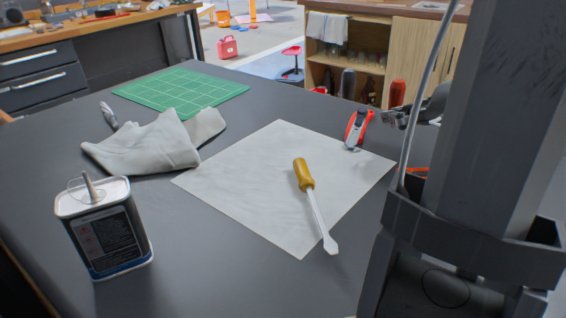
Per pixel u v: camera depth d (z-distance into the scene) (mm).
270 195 531
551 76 128
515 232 158
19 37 1994
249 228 474
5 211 524
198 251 445
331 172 574
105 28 2263
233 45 4350
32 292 669
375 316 214
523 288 164
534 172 143
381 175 562
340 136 671
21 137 715
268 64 4156
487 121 145
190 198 533
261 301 382
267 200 521
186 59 3535
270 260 429
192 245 454
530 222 157
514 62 133
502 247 157
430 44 2094
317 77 2964
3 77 1941
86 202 370
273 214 495
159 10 2515
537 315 161
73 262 438
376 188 536
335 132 684
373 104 2744
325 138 665
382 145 638
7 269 618
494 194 154
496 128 144
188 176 578
